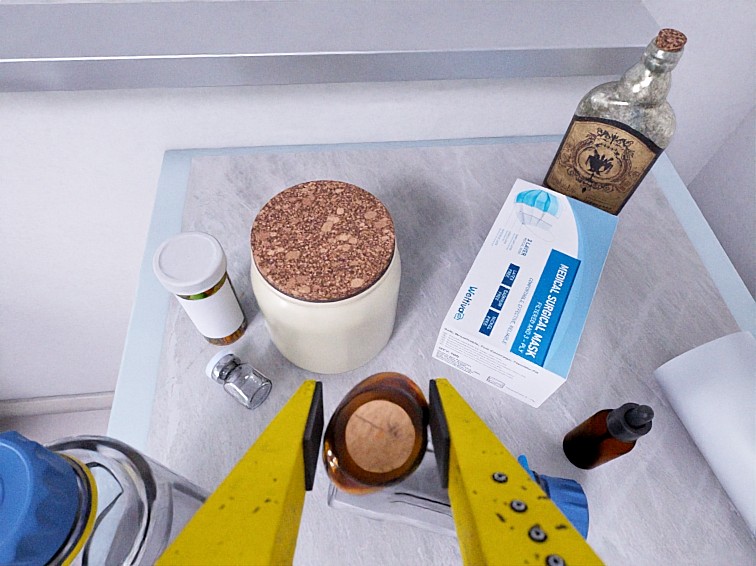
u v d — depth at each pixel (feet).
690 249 1.664
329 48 1.291
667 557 1.148
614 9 1.462
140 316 1.447
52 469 0.567
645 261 1.627
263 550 0.284
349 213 1.132
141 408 1.297
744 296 1.574
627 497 1.217
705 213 2.263
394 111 1.804
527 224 1.396
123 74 1.275
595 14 1.442
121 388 1.325
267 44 1.290
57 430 3.969
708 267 1.633
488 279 1.287
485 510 0.315
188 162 1.804
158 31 1.302
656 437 1.303
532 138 1.955
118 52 1.244
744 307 1.551
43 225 2.134
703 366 1.178
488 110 1.846
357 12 1.395
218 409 1.297
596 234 1.388
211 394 1.318
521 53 1.344
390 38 1.329
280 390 1.332
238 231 1.627
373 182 1.776
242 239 1.610
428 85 1.722
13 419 4.002
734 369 1.145
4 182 1.901
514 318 1.223
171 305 1.463
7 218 2.074
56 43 1.254
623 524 1.183
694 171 2.280
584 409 1.338
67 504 0.584
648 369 1.411
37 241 2.221
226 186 1.736
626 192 1.535
